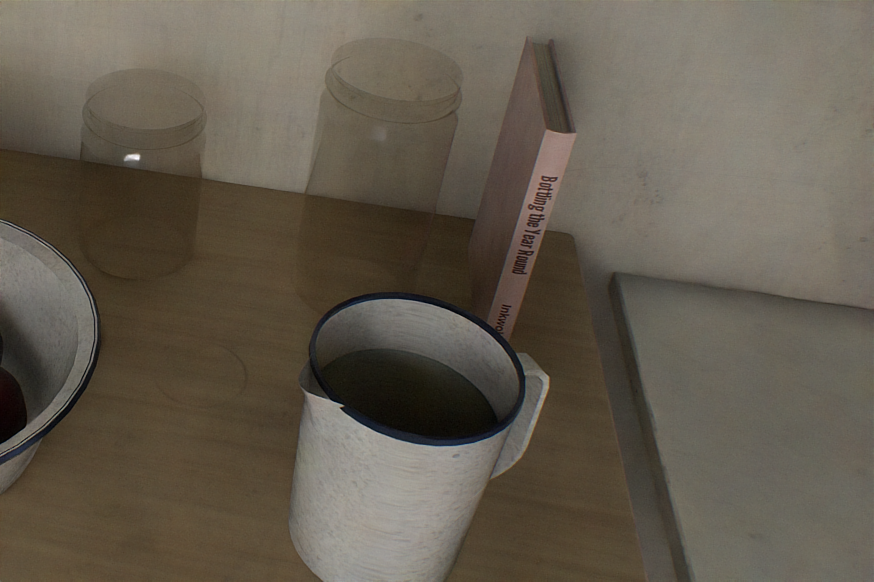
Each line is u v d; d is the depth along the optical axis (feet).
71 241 2.874
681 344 2.796
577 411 2.449
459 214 3.050
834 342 2.828
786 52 2.618
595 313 3.143
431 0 2.722
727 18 2.601
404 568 1.946
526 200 2.318
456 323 2.013
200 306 2.684
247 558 2.093
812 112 2.687
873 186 2.762
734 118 2.735
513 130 2.550
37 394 2.382
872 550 2.294
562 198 2.957
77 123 3.135
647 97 2.750
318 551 2.018
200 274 2.785
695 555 2.264
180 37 2.917
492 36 2.742
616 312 2.957
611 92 2.762
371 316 2.047
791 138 2.734
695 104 2.735
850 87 2.634
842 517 2.362
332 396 1.808
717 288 2.989
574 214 2.977
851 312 2.930
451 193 3.017
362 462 1.820
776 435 2.551
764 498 2.396
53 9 2.947
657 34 2.656
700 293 2.968
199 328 2.619
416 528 1.876
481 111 2.862
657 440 2.528
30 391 2.403
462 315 1.997
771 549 2.285
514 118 2.560
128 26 2.930
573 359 2.587
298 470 2.027
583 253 3.040
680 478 2.432
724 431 2.554
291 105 2.964
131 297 2.701
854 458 2.503
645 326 2.847
